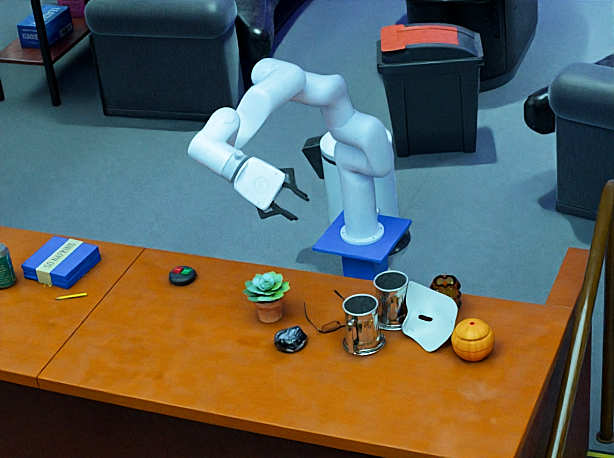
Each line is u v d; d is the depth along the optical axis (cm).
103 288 379.6
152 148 597.4
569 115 487.9
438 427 316.0
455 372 332.4
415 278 493.3
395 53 541.2
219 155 326.2
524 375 328.3
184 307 367.8
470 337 330.6
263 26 590.4
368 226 389.9
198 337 355.8
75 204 563.9
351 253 388.1
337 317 356.7
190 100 607.7
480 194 536.6
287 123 603.3
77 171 587.5
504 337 341.8
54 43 651.1
